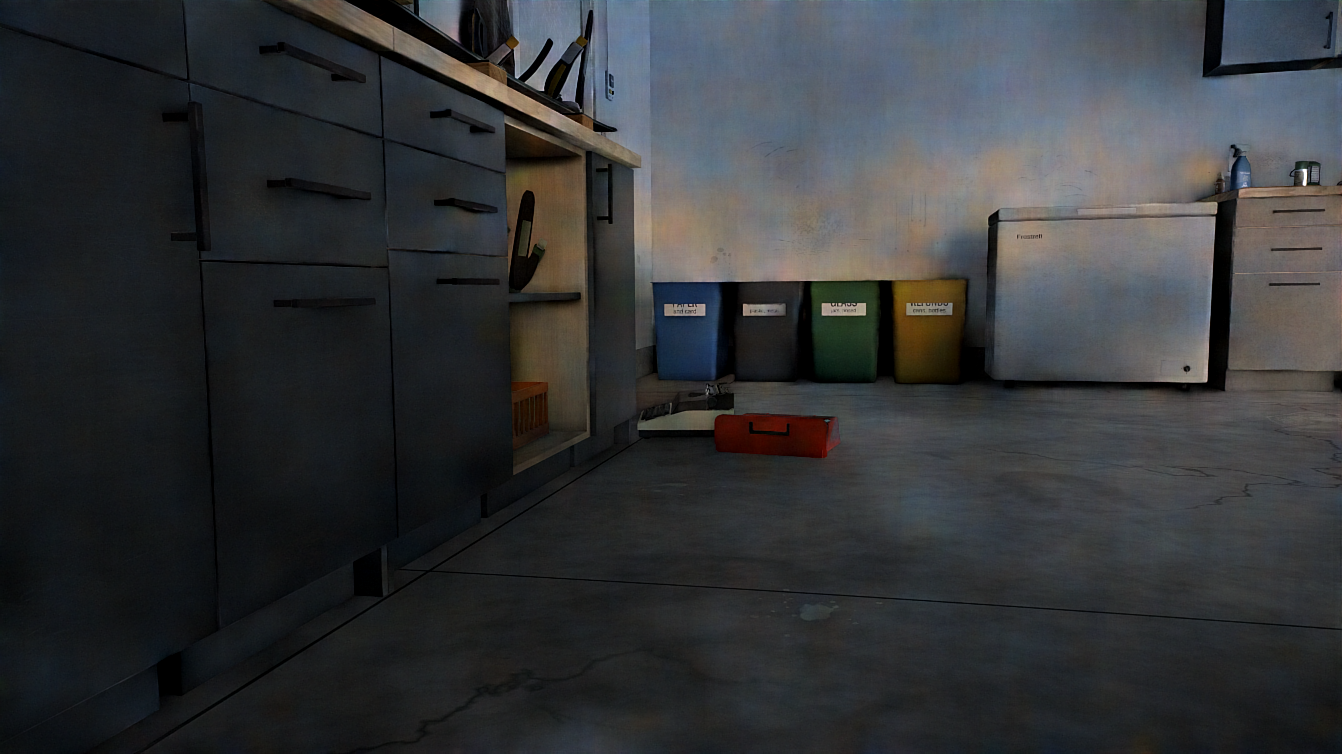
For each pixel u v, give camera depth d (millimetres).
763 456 2858
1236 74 4851
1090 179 5047
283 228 1285
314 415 1358
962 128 5154
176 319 1097
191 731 1122
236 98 1193
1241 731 1107
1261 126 4865
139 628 1053
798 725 1116
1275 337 4395
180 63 1101
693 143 5461
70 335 960
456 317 1794
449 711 1161
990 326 4850
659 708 1162
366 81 1482
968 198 5180
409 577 1694
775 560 1779
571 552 1842
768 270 5440
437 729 1114
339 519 1423
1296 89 4819
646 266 5455
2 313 889
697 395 3388
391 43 1505
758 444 2880
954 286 4800
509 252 2648
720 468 2675
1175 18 4898
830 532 1977
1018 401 4151
